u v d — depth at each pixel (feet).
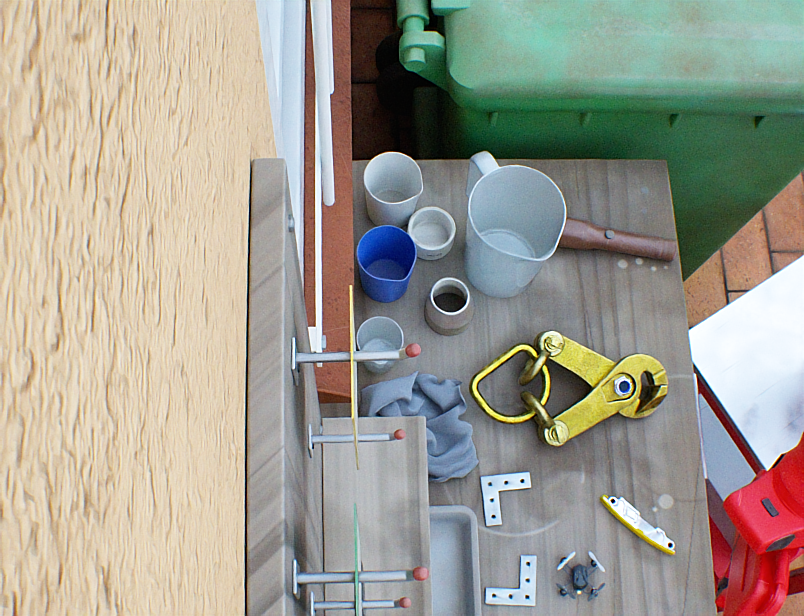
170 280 1.013
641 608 4.123
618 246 4.551
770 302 5.097
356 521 1.819
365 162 4.737
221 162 1.430
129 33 0.817
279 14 3.717
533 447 4.332
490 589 4.119
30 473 0.548
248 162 1.814
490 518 4.214
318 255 3.403
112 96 0.760
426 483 3.509
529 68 4.302
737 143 4.983
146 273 0.892
